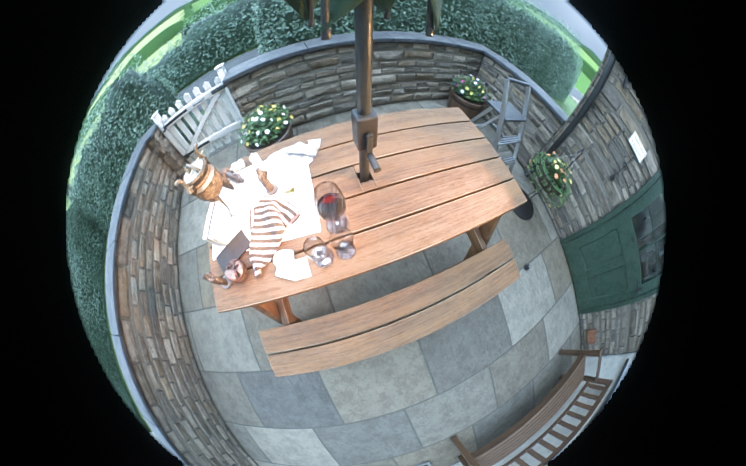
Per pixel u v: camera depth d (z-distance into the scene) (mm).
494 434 701
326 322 847
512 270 921
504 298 1262
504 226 1493
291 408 947
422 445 783
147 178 999
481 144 871
